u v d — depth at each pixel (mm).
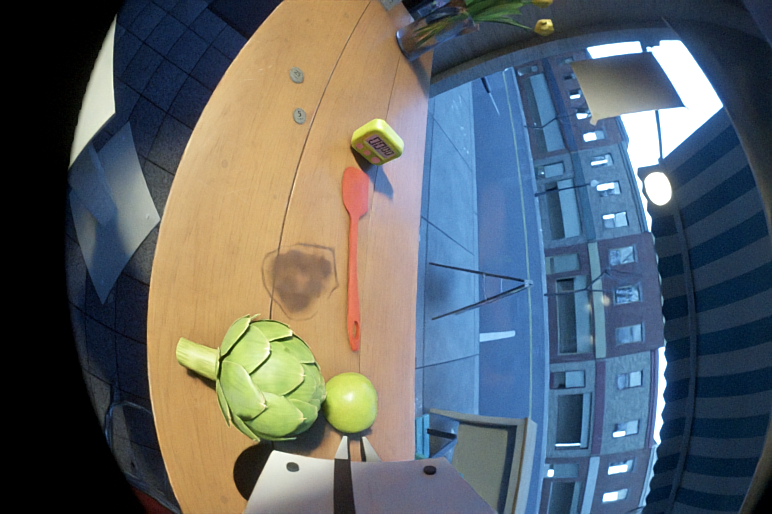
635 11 468
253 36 174
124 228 245
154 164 385
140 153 303
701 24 310
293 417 123
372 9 399
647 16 461
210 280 145
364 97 374
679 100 413
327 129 299
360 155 359
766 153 182
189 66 459
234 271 171
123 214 238
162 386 70
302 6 236
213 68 593
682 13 361
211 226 151
